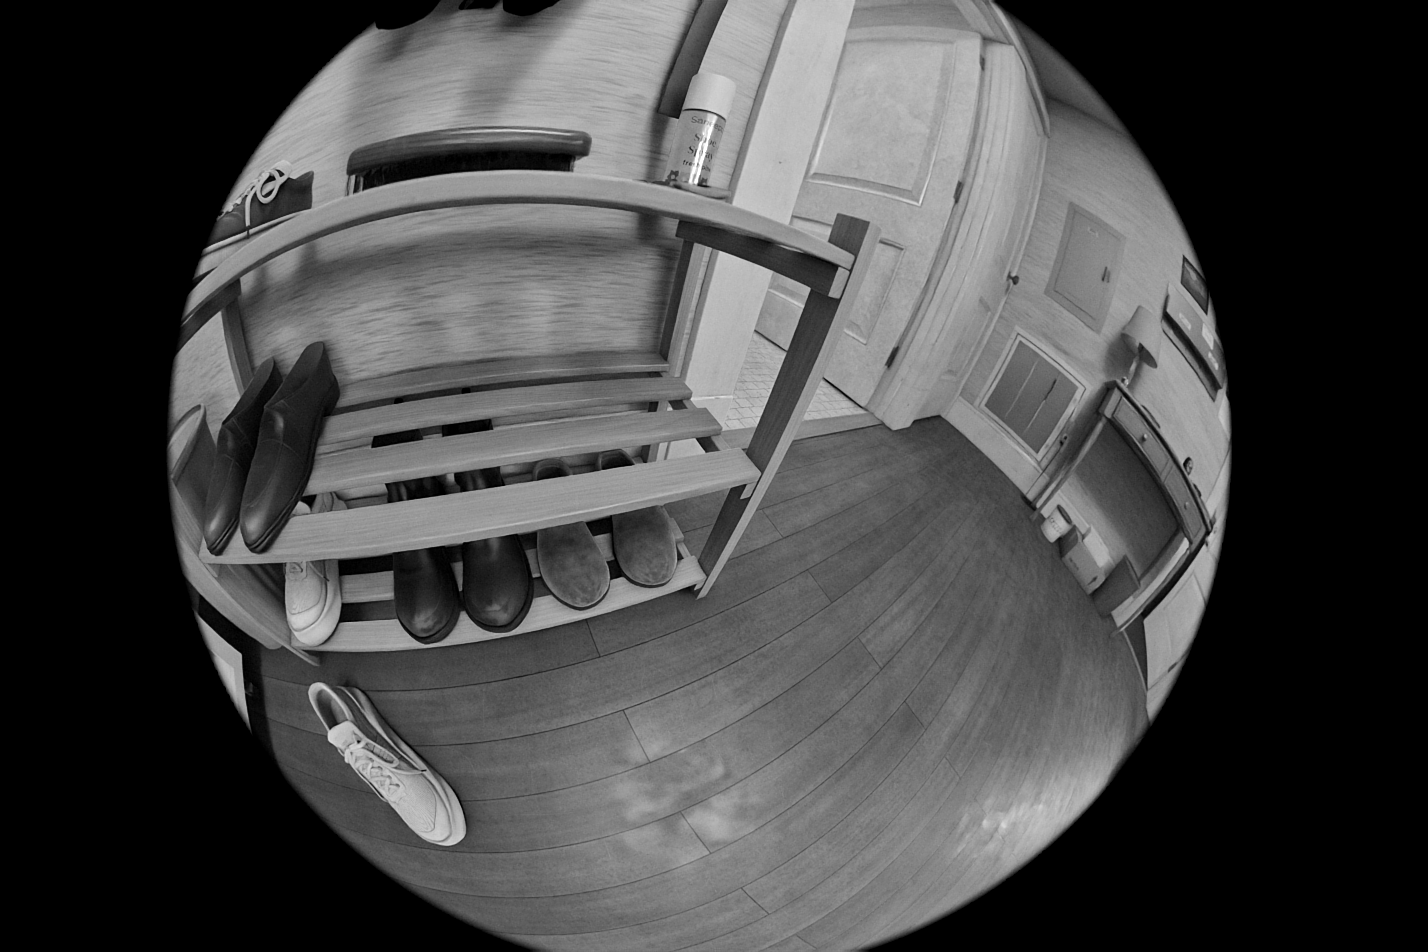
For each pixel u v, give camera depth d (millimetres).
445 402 275
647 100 237
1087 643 407
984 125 430
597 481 254
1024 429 1154
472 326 334
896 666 429
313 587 169
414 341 297
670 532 436
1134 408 425
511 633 303
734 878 132
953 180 652
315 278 154
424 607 244
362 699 161
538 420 477
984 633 490
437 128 147
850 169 989
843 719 349
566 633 388
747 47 201
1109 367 625
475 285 304
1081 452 712
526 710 283
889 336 1092
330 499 263
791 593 531
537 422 469
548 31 112
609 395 355
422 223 217
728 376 583
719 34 178
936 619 519
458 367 329
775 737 323
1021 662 411
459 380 312
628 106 235
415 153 74
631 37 157
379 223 180
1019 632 488
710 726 328
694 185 136
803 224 1302
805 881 116
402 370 307
